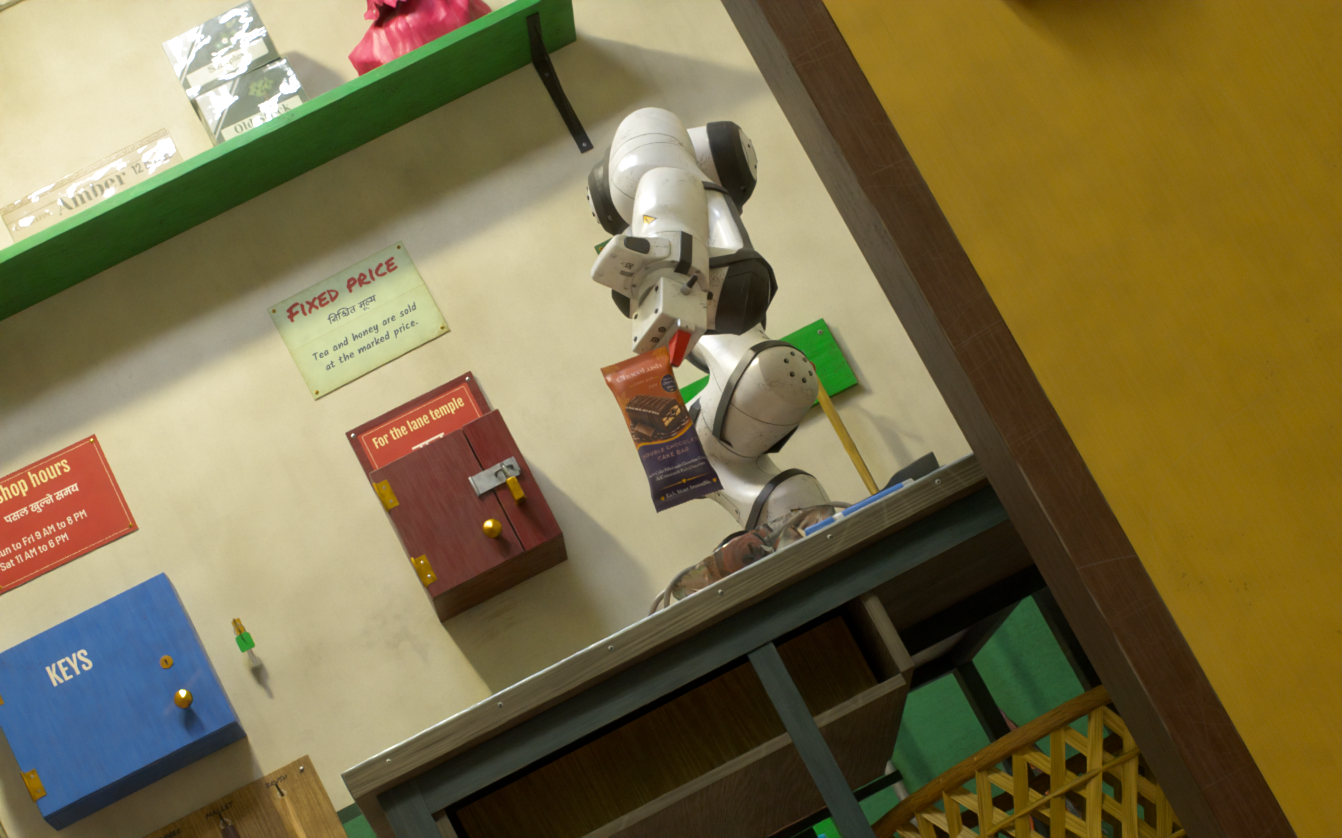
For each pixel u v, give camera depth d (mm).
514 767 3315
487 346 5387
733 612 3343
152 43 5539
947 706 5215
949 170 2269
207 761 5216
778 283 5406
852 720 3382
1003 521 3372
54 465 5346
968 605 3889
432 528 5137
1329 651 2176
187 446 5353
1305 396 2222
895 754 5197
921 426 5337
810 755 3316
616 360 5377
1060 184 2265
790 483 4180
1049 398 2225
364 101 5326
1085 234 2255
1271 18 2294
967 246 2255
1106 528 2195
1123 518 2202
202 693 5126
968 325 2234
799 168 5457
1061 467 2206
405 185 5463
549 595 5276
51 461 5348
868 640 3449
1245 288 2243
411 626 5267
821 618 3585
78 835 5189
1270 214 2256
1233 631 2181
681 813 3388
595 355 5380
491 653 5253
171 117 5504
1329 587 2187
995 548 3703
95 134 5498
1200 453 2213
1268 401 2222
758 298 3947
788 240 5425
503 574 5181
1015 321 2240
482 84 5496
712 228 4077
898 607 3739
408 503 5148
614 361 5376
